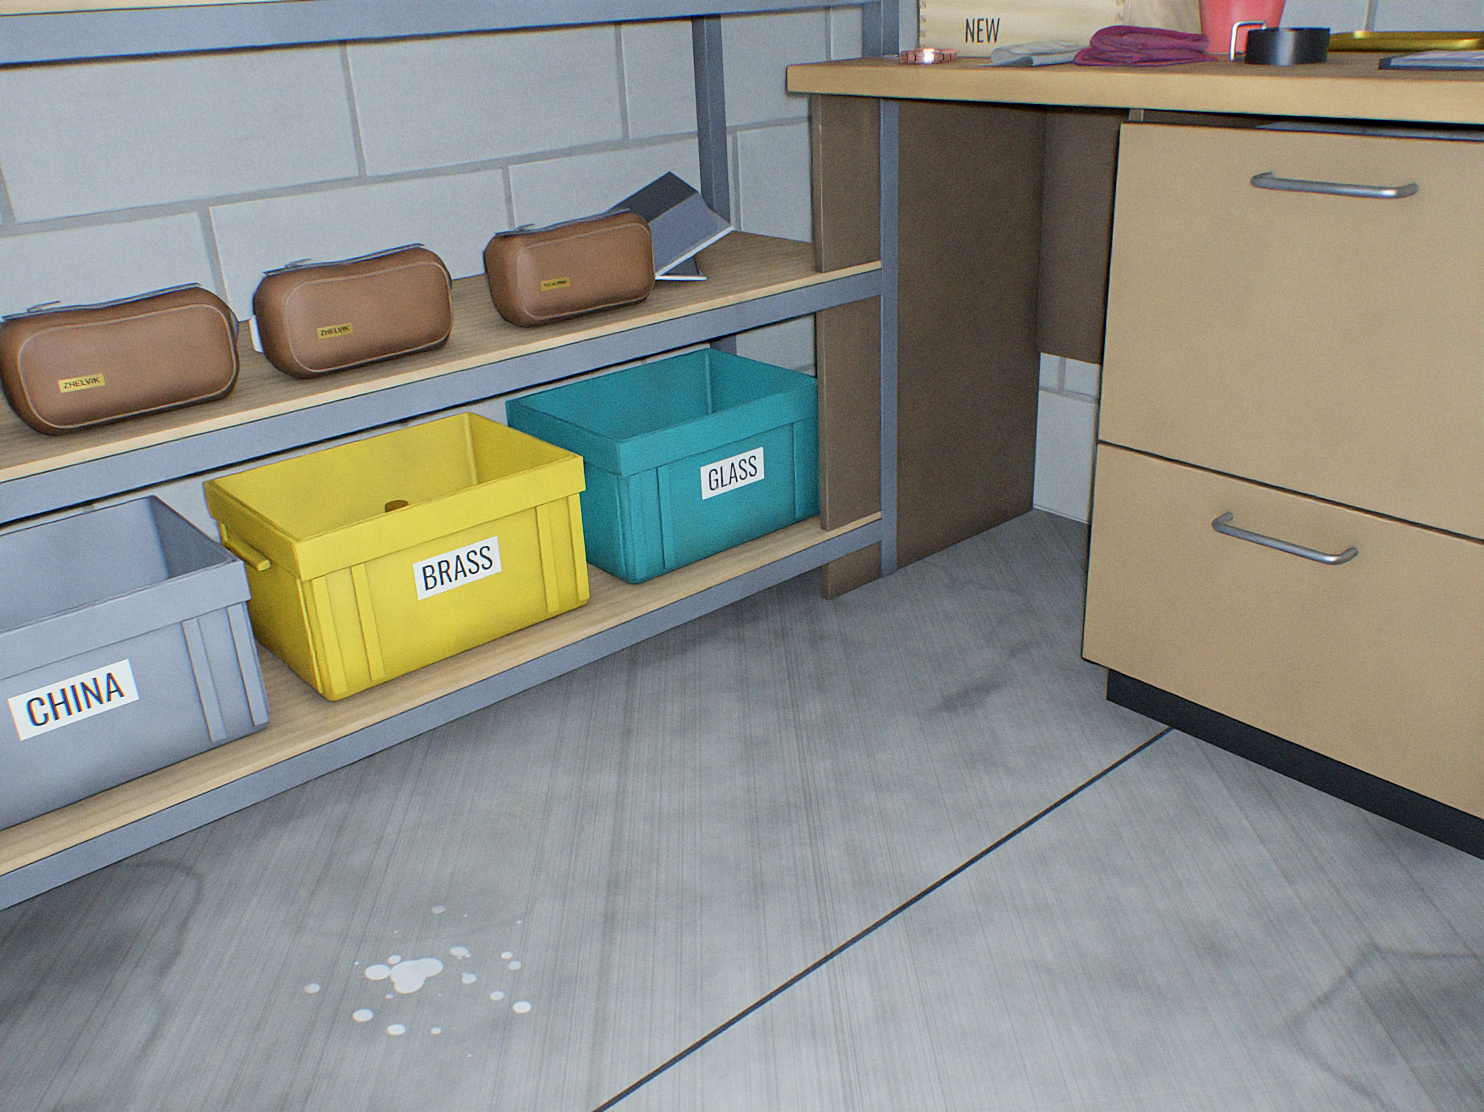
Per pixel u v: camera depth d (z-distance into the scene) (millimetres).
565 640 1713
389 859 1486
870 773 1602
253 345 1574
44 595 1591
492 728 1739
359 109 1754
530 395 1973
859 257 1871
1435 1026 1187
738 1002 1254
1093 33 1554
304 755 1503
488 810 1566
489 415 2026
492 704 1798
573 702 1793
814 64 1700
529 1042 1219
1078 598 2015
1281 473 1366
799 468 1990
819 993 1261
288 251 1746
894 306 1944
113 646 1382
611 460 1775
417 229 1859
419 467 1882
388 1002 1276
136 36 1177
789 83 1722
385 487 1855
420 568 1603
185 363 1324
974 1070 1164
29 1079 1205
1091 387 2187
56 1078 1204
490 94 1873
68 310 1274
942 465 2136
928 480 2123
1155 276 1409
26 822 1378
